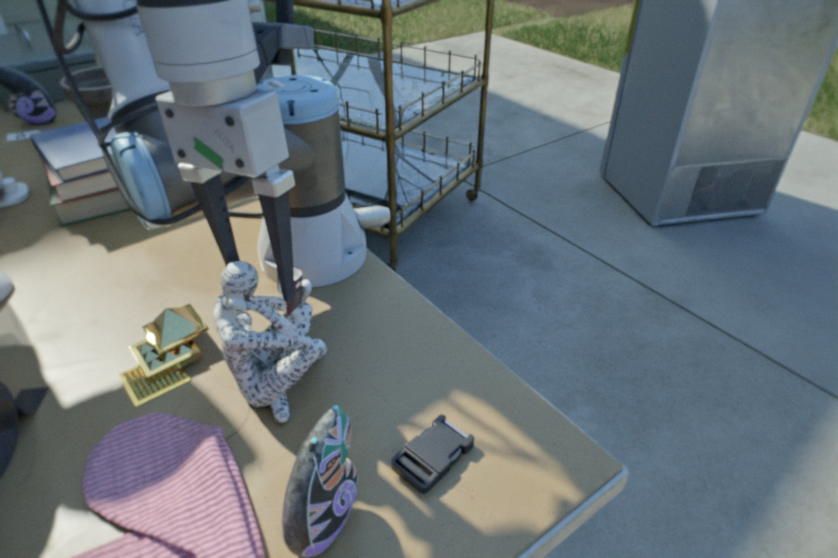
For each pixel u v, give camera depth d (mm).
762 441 1373
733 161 2024
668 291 1837
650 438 1379
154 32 327
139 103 498
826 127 2871
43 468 458
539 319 1726
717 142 1964
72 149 743
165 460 453
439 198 1972
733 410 1449
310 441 365
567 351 1616
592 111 3098
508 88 3390
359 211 677
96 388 525
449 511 429
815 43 1814
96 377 536
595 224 2164
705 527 1198
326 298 632
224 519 401
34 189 830
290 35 400
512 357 1596
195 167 405
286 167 563
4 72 962
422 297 634
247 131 355
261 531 416
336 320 603
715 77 1815
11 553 402
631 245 2050
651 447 1358
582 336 1666
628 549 1160
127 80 506
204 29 324
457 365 551
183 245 715
